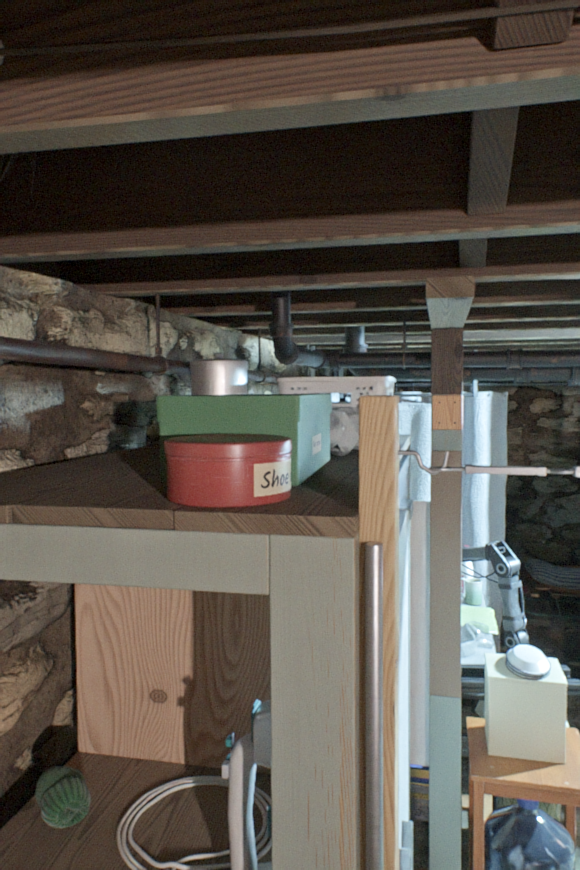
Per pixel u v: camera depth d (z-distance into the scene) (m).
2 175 1.053
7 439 1.139
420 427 3.726
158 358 1.454
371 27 0.456
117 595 1.165
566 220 0.880
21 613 1.159
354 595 0.664
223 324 2.286
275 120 0.532
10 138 0.570
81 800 0.983
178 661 1.148
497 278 1.294
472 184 0.848
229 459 0.712
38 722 1.239
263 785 1.091
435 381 1.899
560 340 3.226
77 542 0.726
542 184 0.883
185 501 0.730
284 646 0.682
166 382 1.805
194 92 0.516
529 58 0.464
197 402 0.889
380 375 2.413
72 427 1.330
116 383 1.524
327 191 0.945
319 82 0.495
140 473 1.017
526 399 5.366
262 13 0.501
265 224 0.967
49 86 0.542
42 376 1.235
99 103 0.534
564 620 4.431
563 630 4.429
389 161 0.924
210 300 1.852
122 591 1.163
